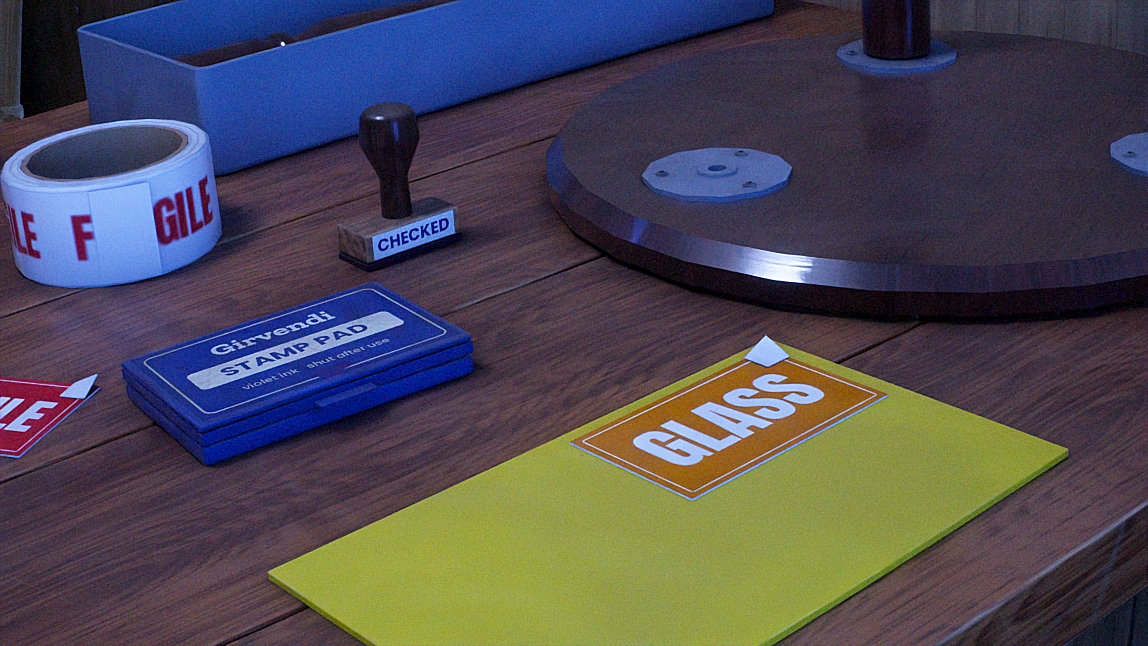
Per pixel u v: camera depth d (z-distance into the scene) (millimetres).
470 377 681
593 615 520
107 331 745
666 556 548
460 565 551
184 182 797
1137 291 697
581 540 560
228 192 900
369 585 543
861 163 812
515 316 732
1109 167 790
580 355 693
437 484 606
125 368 672
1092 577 549
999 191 769
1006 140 831
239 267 803
